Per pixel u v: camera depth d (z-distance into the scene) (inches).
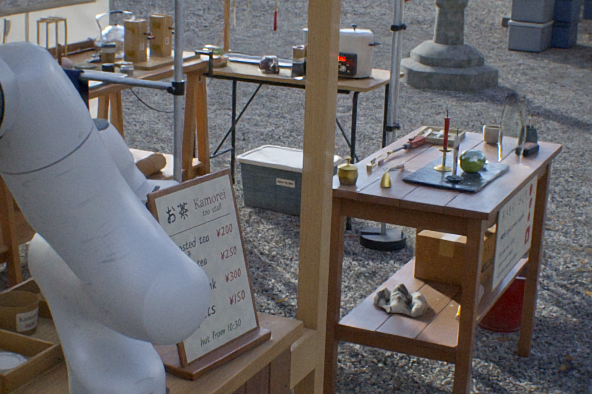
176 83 126.58
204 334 71.07
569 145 281.88
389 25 490.99
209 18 490.28
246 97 326.19
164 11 506.52
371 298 137.24
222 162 253.00
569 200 233.29
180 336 46.41
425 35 466.48
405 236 200.01
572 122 309.88
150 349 51.17
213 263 72.22
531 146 142.34
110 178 45.30
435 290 140.63
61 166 43.39
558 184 245.57
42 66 42.21
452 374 150.07
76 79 132.14
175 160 129.48
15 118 41.04
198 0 552.37
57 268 48.63
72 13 204.05
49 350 68.88
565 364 154.17
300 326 78.69
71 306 48.68
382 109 316.44
